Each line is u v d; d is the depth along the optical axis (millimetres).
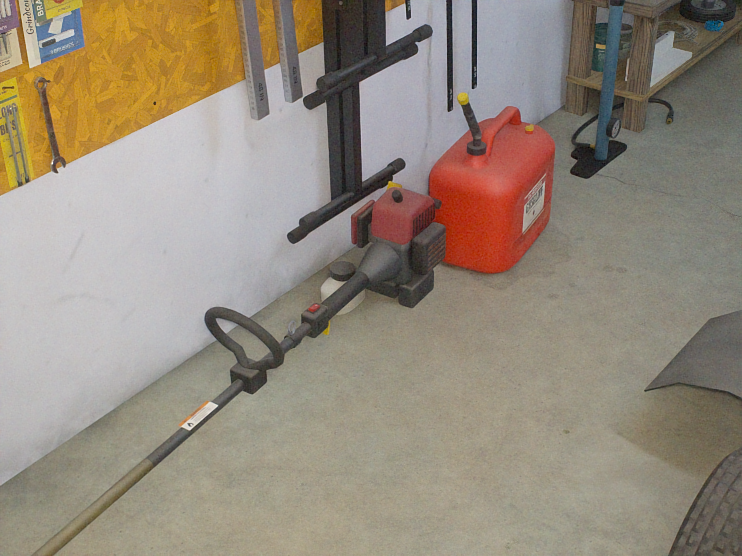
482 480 2334
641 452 2397
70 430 2454
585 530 2215
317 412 2521
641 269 2980
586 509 2262
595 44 3678
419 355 2687
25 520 2260
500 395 2560
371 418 2501
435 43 3079
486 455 2397
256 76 2382
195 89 2394
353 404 2542
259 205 2711
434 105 3179
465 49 3211
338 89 2554
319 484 2332
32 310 2254
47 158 2143
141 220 2412
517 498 2290
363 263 2737
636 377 2606
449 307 2849
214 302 2698
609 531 2212
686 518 1783
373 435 2454
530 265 3004
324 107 2785
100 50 2157
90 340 2411
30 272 2218
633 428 2461
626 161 3481
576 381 2598
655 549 2172
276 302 2879
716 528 1747
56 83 2101
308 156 2799
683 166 3448
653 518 2239
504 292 2901
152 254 2474
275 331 2776
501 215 2849
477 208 2859
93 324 2402
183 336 2649
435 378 2614
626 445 2416
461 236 2926
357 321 2805
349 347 2717
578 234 3130
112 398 2526
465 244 2933
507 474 2348
